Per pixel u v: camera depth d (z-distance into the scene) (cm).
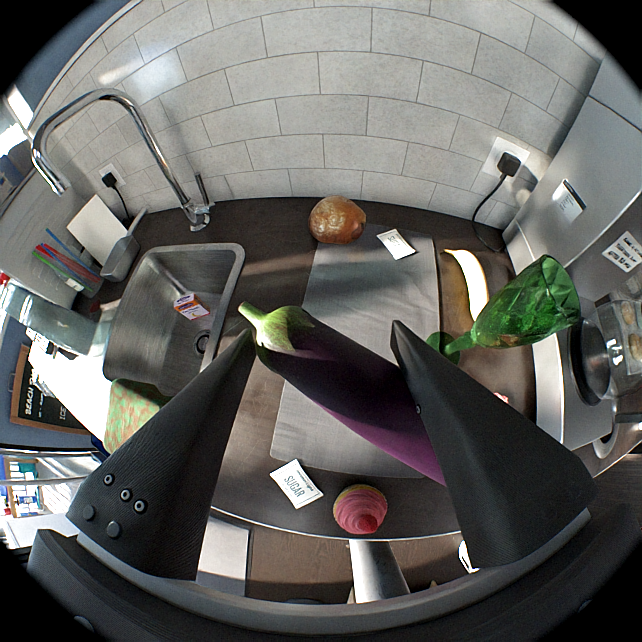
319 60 16.7
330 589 61.8
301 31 12.1
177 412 5.3
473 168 28.3
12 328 34.3
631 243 8.3
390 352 29.4
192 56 13.2
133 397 27.2
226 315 33.2
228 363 7.7
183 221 44.1
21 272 17.1
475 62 11.0
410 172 33.5
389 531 19.6
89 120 15.9
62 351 32.2
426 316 31.1
